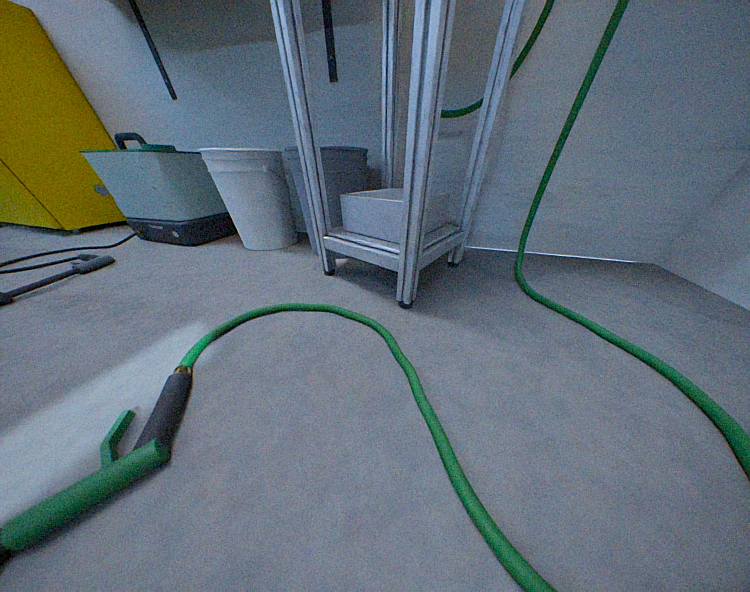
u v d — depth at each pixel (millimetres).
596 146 660
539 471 254
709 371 377
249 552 201
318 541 207
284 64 416
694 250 674
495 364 391
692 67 533
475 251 904
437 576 189
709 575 190
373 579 188
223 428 296
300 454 269
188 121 997
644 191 687
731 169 609
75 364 392
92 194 1151
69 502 209
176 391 316
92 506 221
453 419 306
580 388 349
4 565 195
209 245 975
